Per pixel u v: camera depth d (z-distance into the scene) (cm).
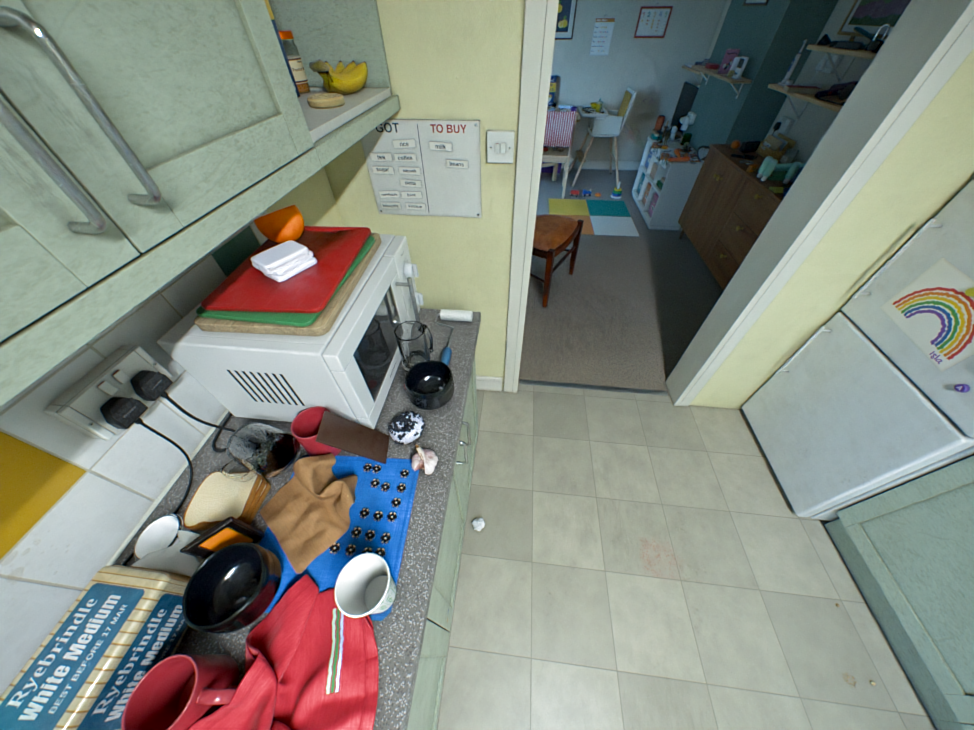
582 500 154.9
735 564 136.7
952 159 95.0
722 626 123.1
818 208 106.9
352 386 64.5
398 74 94.4
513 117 99.0
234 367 63.7
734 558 138.2
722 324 151.7
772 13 231.9
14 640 48.5
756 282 132.1
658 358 216.7
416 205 120.8
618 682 113.2
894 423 111.2
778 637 120.8
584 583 132.7
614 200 393.1
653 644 119.8
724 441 175.2
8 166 25.0
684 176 301.2
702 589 130.9
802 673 114.3
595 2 351.8
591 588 131.5
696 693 111.2
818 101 194.2
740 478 161.4
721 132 282.4
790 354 155.1
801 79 238.9
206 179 40.7
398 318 88.5
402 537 62.0
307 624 53.1
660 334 232.5
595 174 454.3
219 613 52.0
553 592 130.7
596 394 197.1
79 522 55.0
